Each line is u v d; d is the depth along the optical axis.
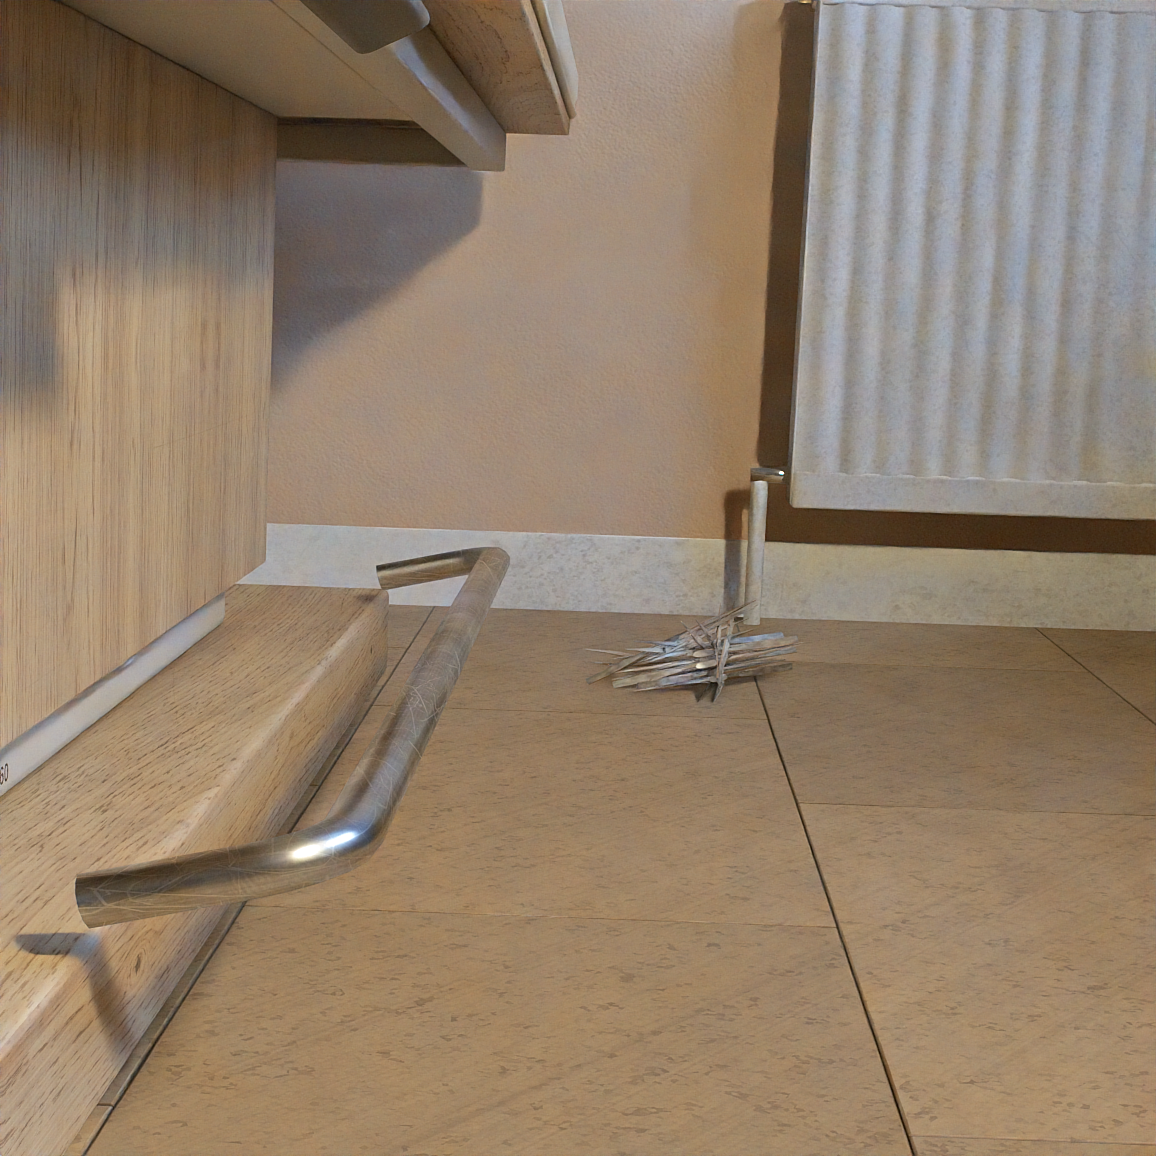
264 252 1.504
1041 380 2.250
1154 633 2.357
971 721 1.811
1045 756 1.677
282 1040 0.983
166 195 1.180
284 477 2.371
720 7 2.295
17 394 0.910
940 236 2.232
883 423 2.260
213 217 1.315
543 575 2.374
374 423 2.362
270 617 1.606
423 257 2.336
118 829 0.964
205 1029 0.994
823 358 2.251
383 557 2.374
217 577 1.387
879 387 2.259
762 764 1.612
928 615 2.374
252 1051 0.967
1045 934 1.193
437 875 1.272
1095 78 2.207
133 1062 0.949
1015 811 1.487
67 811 0.994
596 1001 1.053
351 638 1.547
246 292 1.441
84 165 1.001
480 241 2.333
